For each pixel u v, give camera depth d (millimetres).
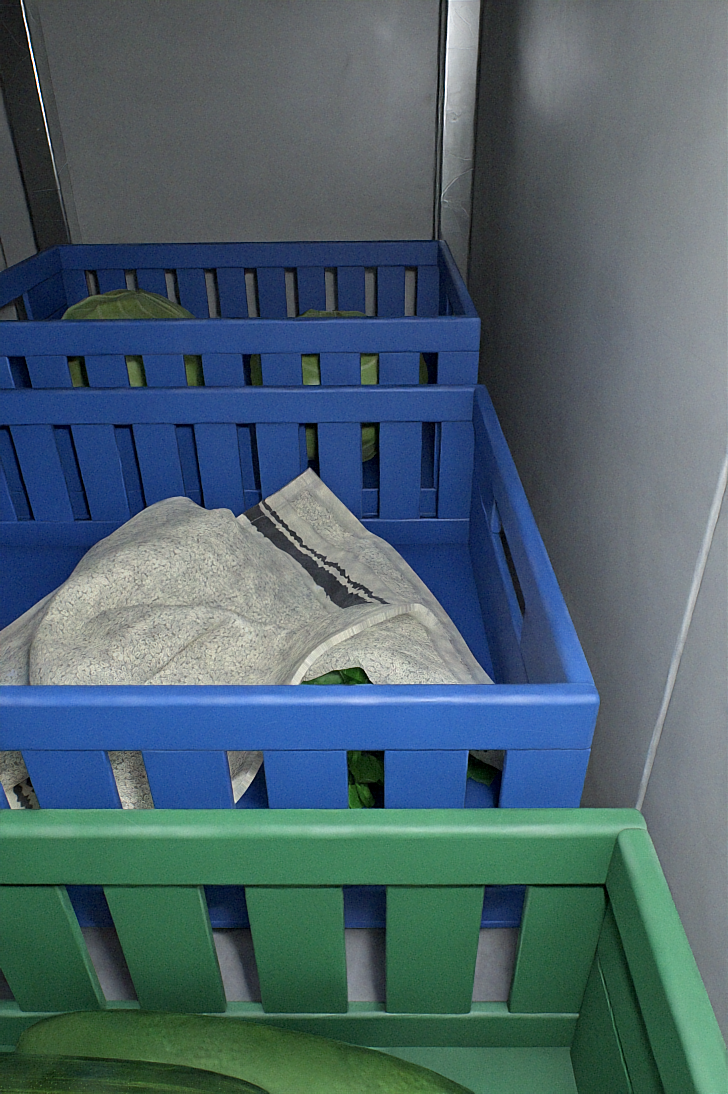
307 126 861
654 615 322
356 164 881
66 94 845
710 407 267
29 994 245
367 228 917
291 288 954
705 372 271
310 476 509
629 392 352
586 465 426
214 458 507
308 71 833
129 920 223
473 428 495
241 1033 228
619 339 366
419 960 233
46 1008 249
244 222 914
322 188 894
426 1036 255
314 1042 228
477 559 487
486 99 794
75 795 262
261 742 247
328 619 400
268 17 807
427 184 891
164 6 803
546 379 524
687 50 283
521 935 226
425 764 253
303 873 204
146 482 517
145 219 913
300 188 894
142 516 474
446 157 729
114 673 358
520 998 244
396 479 514
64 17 808
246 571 443
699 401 276
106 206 906
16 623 451
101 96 846
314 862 202
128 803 329
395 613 380
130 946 230
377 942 305
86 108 852
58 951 232
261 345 513
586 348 424
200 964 235
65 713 241
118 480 516
